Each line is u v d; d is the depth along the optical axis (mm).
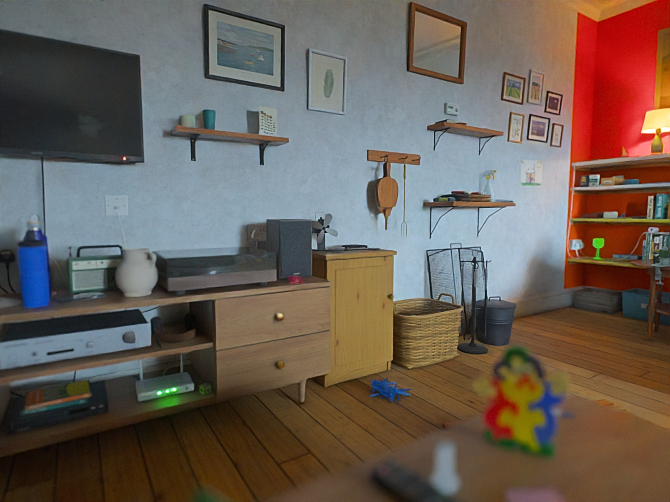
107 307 1334
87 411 1395
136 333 1460
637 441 767
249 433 1594
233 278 1579
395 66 2500
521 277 3371
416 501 579
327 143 2283
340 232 2374
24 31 1539
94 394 1474
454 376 2150
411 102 2590
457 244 2922
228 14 1914
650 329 2742
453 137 2818
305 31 2159
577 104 3629
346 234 2398
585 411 884
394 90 2510
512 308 2611
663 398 1894
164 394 1548
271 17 2053
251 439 1552
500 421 743
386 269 2136
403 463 700
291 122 2155
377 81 2436
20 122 1479
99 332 1397
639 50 3443
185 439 1552
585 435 788
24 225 1583
